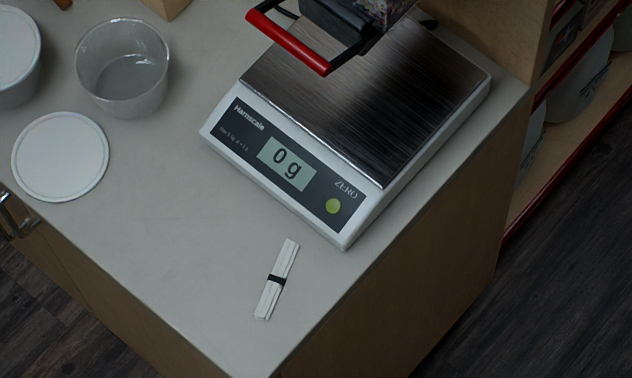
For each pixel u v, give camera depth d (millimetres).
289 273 1660
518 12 1604
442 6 1732
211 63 1768
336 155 1648
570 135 2549
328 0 1454
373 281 1729
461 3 1689
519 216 2493
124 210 1698
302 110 1668
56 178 1714
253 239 1678
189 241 1680
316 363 1771
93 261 1678
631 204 2632
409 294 1964
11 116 1752
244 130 1683
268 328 1636
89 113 1749
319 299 1647
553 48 2128
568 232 2617
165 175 1713
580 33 2212
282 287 1654
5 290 2617
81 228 1692
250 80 1685
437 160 1707
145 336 2155
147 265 1671
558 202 2640
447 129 1671
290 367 1671
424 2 1759
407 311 2033
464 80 1674
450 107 1662
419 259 1865
